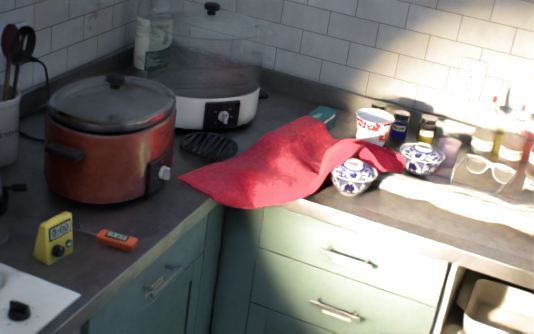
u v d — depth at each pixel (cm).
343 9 242.7
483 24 228.4
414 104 244.2
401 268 194.5
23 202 177.5
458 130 240.1
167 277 178.1
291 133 216.7
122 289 165.5
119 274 158.2
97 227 172.4
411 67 240.7
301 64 253.9
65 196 178.7
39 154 198.7
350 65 247.8
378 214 194.5
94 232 170.5
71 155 169.7
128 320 172.5
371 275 198.3
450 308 215.6
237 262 212.6
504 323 212.1
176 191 191.3
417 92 242.5
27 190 182.3
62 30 225.6
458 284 218.6
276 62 257.0
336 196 200.0
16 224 169.2
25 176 187.9
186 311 204.9
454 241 187.8
